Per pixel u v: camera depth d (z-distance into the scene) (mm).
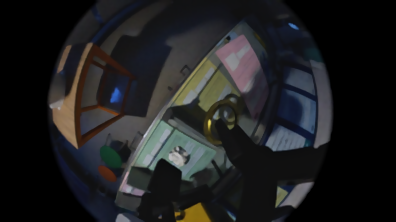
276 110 336
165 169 73
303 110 193
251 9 1181
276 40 440
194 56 1021
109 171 597
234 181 310
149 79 901
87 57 121
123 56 734
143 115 940
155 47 848
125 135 889
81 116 586
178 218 111
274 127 313
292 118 244
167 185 60
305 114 176
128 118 882
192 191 232
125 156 910
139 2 509
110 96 763
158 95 964
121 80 787
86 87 582
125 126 879
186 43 956
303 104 198
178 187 66
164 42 868
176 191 61
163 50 887
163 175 66
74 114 125
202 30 983
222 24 1062
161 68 923
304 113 183
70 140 105
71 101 109
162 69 929
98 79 655
